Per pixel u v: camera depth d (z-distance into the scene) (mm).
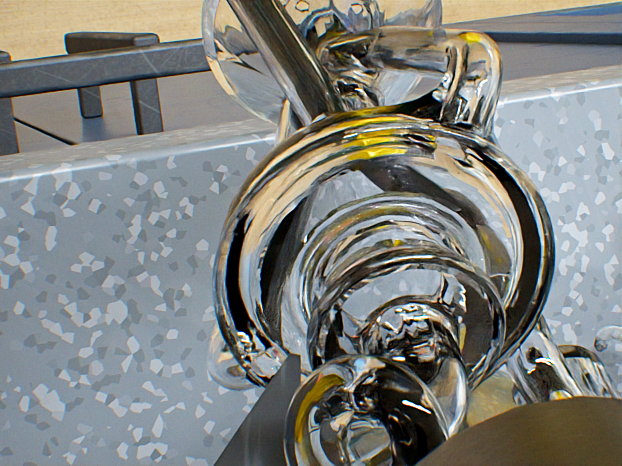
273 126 365
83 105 693
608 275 401
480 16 1393
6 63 434
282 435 167
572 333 399
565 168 391
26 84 436
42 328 338
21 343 336
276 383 177
